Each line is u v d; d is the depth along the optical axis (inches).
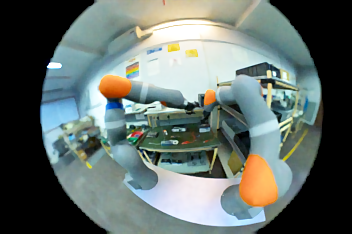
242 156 20.61
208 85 42.26
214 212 5.70
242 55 32.45
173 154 49.00
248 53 30.76
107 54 32.87
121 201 12.45
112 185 19.71
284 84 6.61
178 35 32.04
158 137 36.39
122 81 9.70
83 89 44.49
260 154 4.77
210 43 32.86
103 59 34.95
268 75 7.56
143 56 37.38
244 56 32.40
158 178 18.06
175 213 6.74
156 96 14.94
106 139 31.86
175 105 17.87
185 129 39.66
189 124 46.54
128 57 36.91
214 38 31.01
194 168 35.27
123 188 21.17
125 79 10.33
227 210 4.84
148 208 13.80
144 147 28.45
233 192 7.06
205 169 33.11
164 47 35.48
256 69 12.32
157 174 19.73
